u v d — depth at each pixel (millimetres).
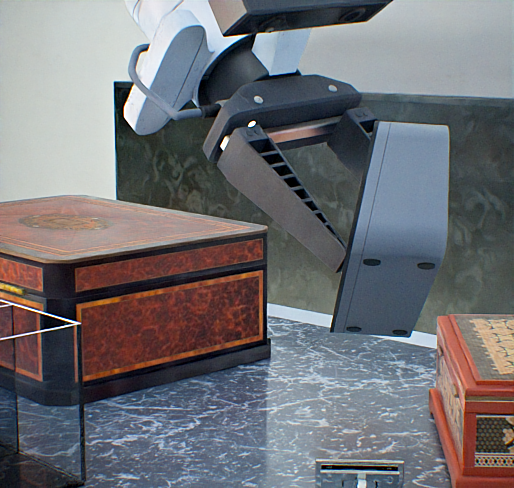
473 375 846
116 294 1066
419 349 1229
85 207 1317
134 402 1060
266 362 1183
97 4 2535
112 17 2509
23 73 2728
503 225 1748
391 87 2068
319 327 1318
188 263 1116
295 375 1140
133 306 1080
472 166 1770
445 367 955
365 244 617
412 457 925
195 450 942
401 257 623
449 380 925
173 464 912
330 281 1975
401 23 2038
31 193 2765
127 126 2252
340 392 1087
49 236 1140
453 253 1811
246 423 1004
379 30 2069
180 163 2171
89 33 2563
